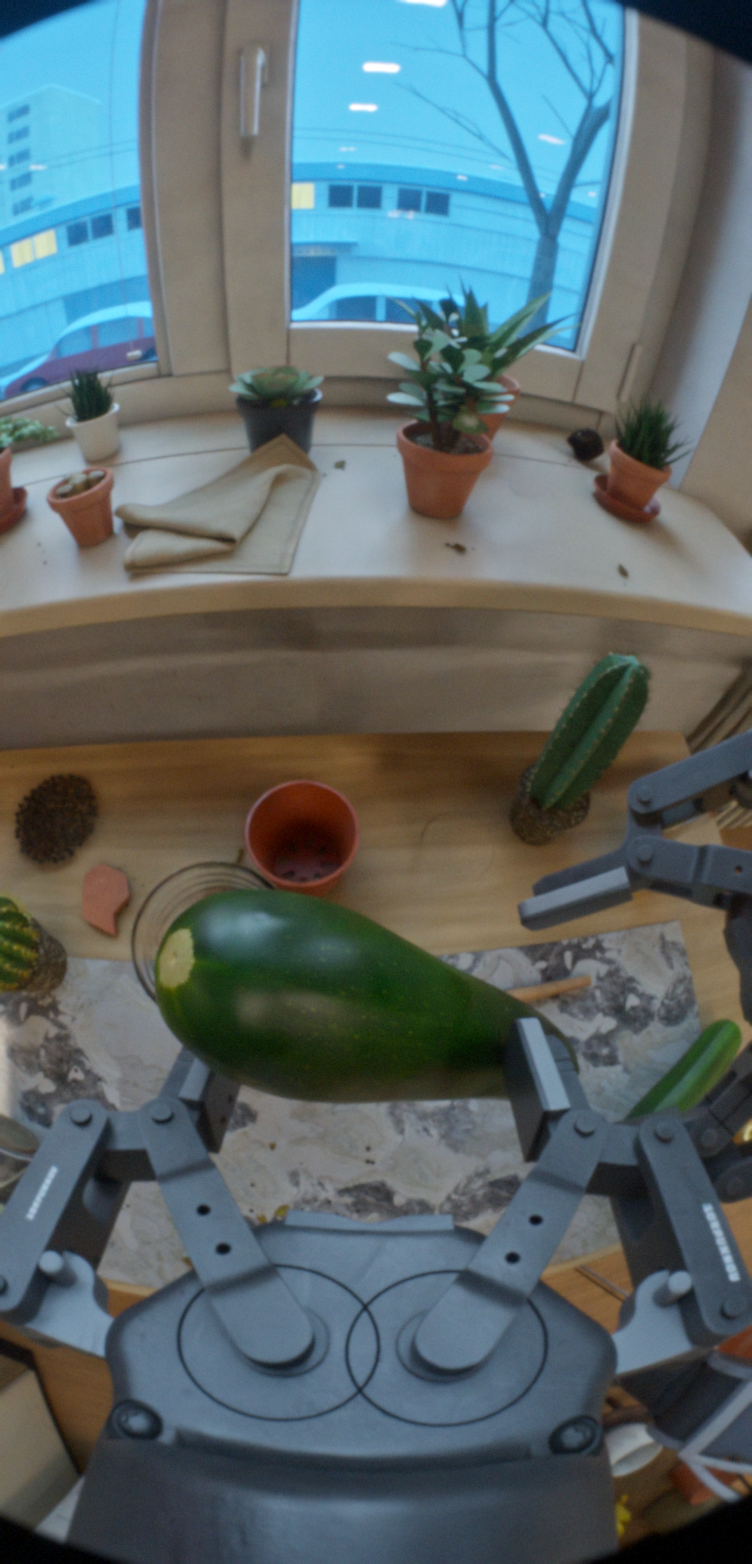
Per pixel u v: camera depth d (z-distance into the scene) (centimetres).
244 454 45.1
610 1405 40.5
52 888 39.3
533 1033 12.0
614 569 37.5
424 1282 5.5
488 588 35.4
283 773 46.1
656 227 25.8
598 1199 27.5
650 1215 7.2
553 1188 6.7
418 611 69.1
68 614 34.0
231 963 8.9
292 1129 31.0
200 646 72.0
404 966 11.2
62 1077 31.2
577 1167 7.5
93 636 67.5
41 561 35.8
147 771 45.6
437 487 35.7
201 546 34.3
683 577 38.3
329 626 70.8
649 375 46.5
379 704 87.1
